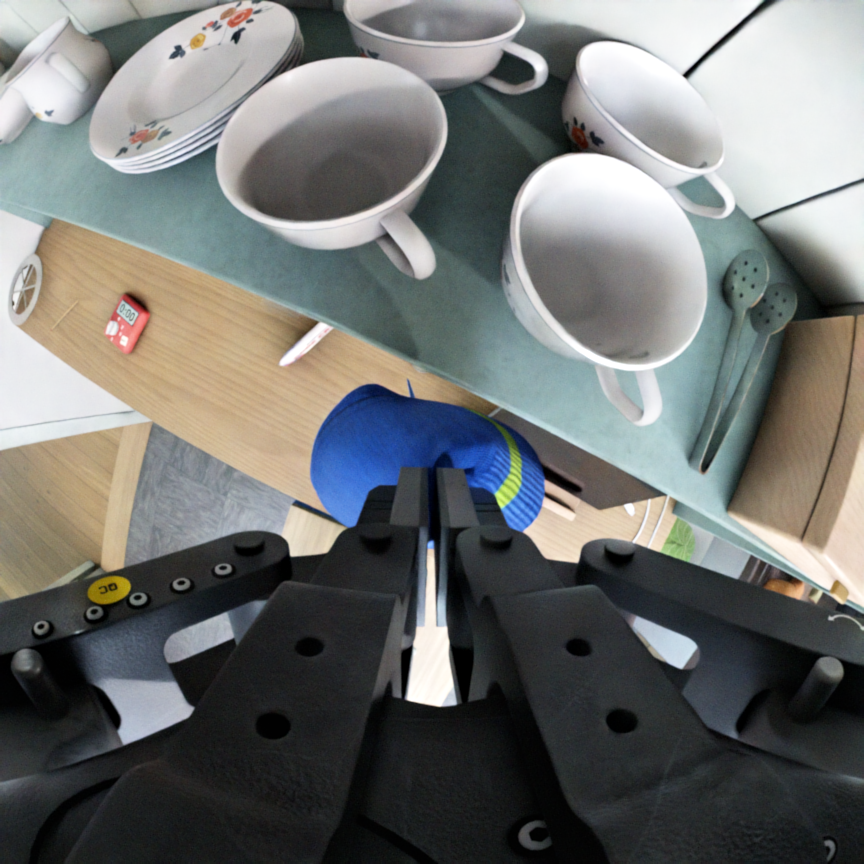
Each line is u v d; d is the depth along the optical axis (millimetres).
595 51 115
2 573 1346
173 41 116
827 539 119
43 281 468
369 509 82
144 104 130
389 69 109
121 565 1418
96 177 151
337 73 113
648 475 197
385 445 119
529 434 467
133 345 502
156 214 161
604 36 118
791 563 221
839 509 118
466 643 58
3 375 504
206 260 168
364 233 133
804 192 127
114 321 474
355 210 164
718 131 119
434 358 182
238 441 539
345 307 177
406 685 51
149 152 125
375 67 109
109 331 469
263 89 105
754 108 103
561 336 124
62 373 738
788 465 166
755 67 76
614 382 165
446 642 749
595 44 110
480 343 183
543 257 173
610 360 125
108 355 505
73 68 80
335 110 137
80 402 864
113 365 508
